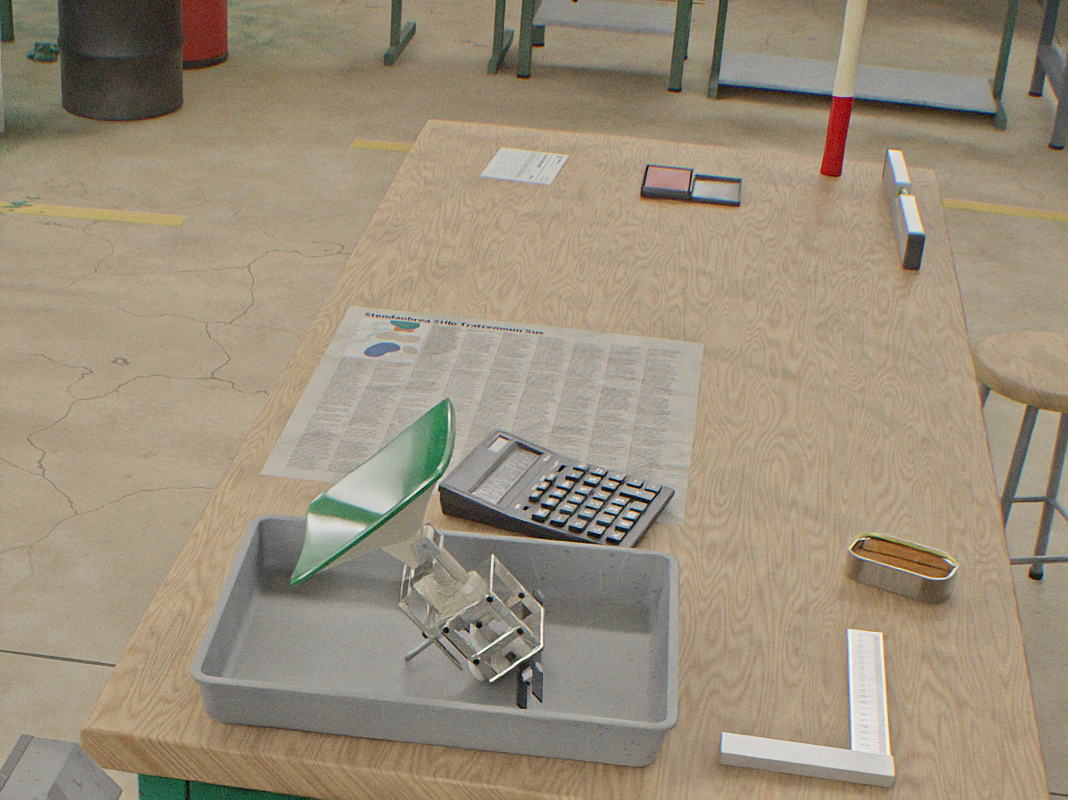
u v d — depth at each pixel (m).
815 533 1.930
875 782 1.573
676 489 2.000
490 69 6.324
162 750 1.618
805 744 1.602
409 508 1.564
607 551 1.789
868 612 1.804
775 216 2.711
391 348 2.285
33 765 1.328
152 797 1.687
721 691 1.688
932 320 2.407
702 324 2.370
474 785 1.571
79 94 5.827
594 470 1.981
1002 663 1.736
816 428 2.132
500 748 1.597
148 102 5.827
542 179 2.811
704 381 2.228
